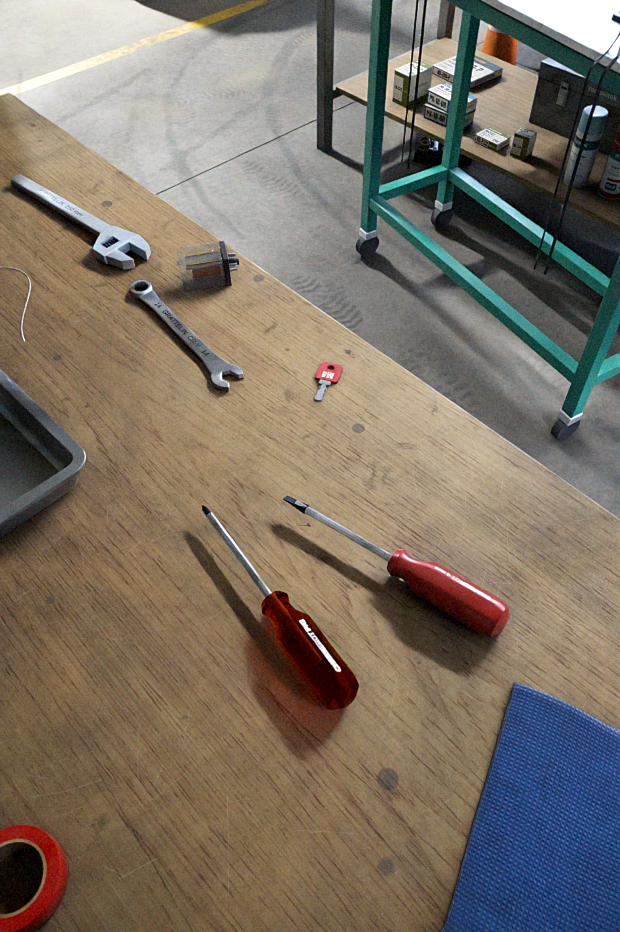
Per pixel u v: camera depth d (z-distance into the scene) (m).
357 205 2.415
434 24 3.281
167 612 0.568
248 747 0.505
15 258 0.843
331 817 0.477
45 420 0.643
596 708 0.520
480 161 2.191
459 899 0.445
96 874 0.458
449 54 2.605
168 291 0.805
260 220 2.365
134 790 0.488
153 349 0.749
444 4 2.631
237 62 3.059
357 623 0.561
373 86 1.845
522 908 0.441
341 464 0.656
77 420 0.690
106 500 0.633
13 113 1.050
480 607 0.539
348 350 0.747
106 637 0.555
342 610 0.568
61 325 0.772
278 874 0.457
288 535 0.611
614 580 0.583
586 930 0.434
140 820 0.477
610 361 1.668
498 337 2.021
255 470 0.653
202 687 0.531
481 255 2.247
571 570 0.589
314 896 0.450
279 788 0.489
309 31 3.242
